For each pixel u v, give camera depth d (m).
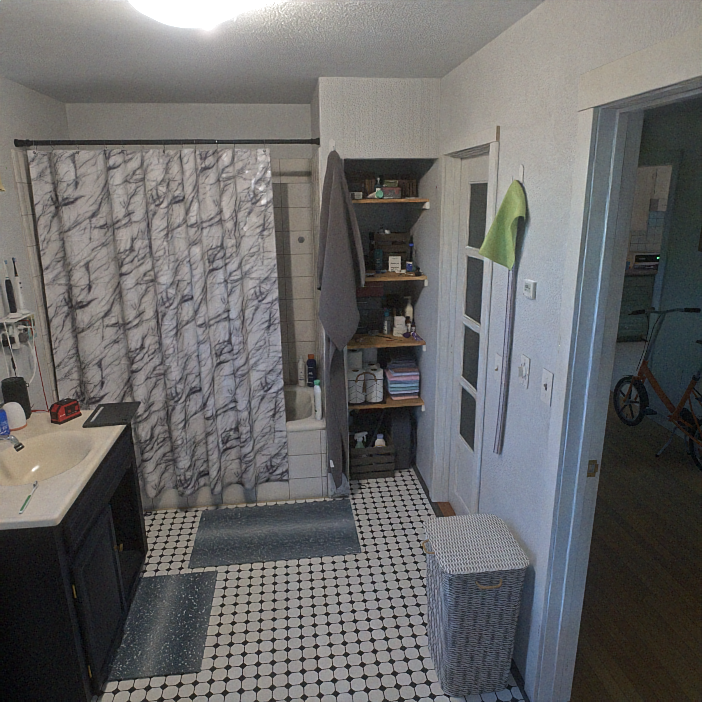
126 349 3.034
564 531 1.798
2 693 1.847
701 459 3.648
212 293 3.039
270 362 3.164
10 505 1.761
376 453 3.603
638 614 2.437
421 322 3.491
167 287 2.918
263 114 3.524
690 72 1.088
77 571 1.825
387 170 3.714
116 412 2.481
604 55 1.406
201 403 3.165
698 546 2.900
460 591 1.892
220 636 2.350
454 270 2.961
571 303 1.600
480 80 2.277
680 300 4.161
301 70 2.602
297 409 3.882
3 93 2.614
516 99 1.941
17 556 1.715
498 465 2.282
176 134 3.493
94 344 2.954
